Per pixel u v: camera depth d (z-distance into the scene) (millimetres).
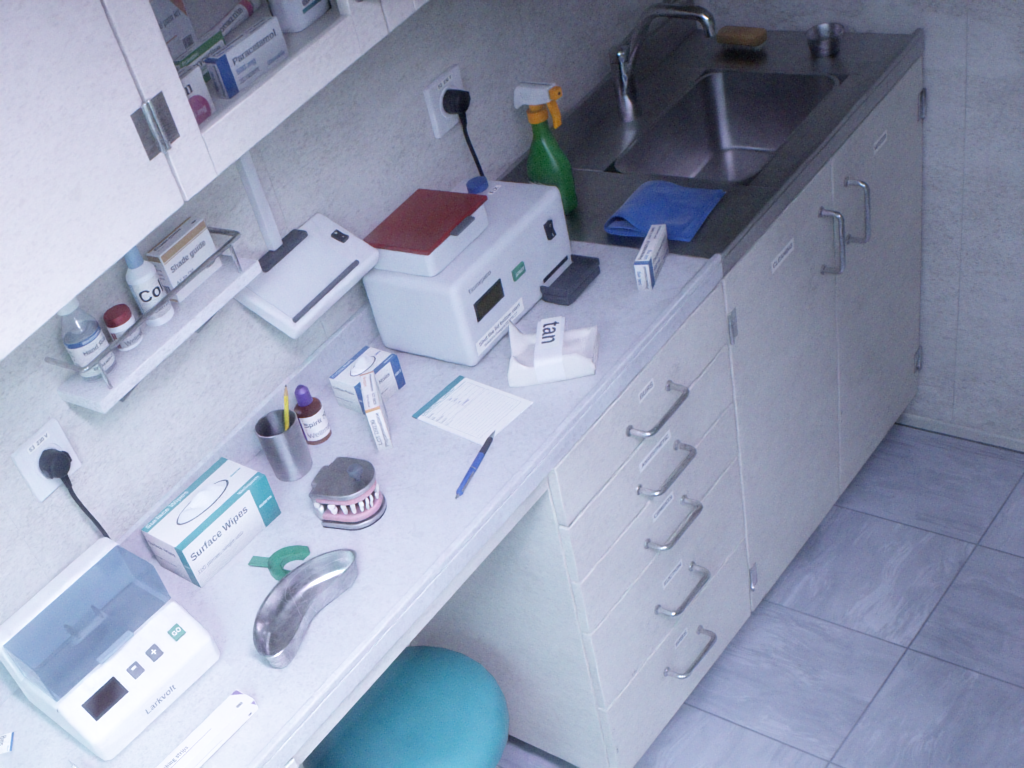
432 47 1873
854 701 2214
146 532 1762
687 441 1900
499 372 1810
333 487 1681
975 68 1962
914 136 2079
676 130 2146
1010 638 2165
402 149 1909
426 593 1582
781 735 2231
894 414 2449
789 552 2323
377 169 1890
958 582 2286
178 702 1619
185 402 1806
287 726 1500
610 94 2169
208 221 1715
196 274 1613
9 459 1642
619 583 1914
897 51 1948
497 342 1839
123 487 1787
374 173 1889
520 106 1934
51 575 1759
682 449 1870
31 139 1158
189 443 1840
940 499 2427
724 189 1896
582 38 2096
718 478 2022
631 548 1900
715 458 1983
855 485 2538
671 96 2144
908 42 1953
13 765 1665
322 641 1589
